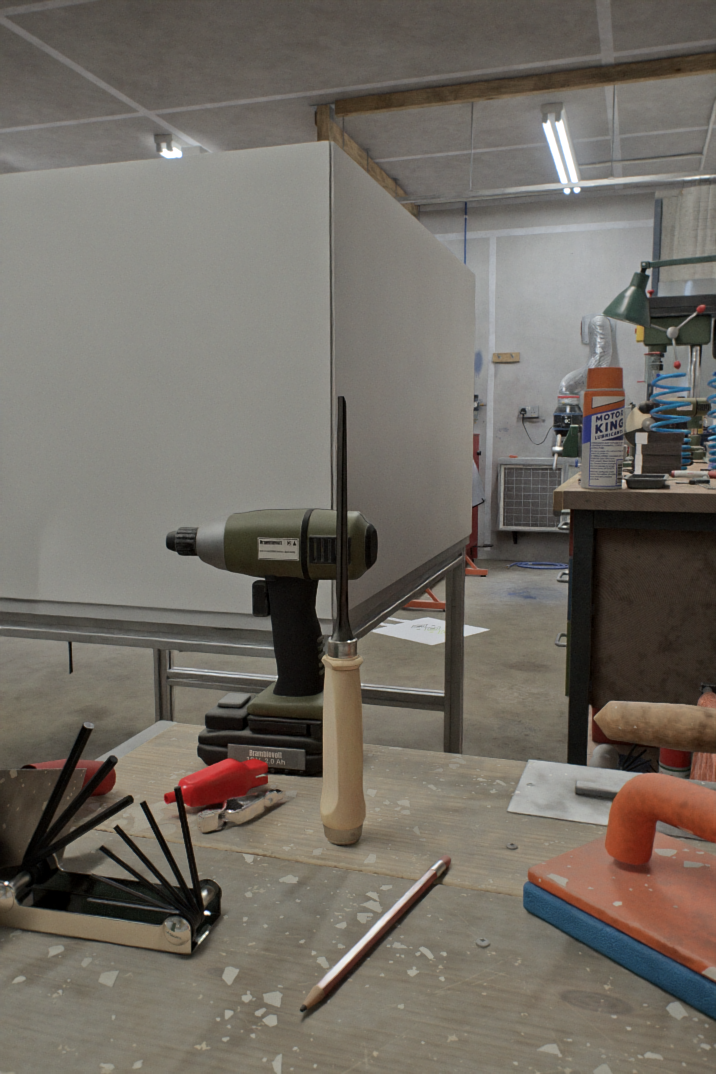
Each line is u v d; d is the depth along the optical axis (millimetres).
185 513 1512
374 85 4418
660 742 661
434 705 2671
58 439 1571
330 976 456
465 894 548
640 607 1831
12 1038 421
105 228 1493
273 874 573
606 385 1784
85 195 1497
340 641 596
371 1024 430
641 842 516
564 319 6565
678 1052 411
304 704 727
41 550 1610
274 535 720
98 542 1572
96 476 1556
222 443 1475
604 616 1855
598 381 1789
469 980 463
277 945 495
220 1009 441
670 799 491
